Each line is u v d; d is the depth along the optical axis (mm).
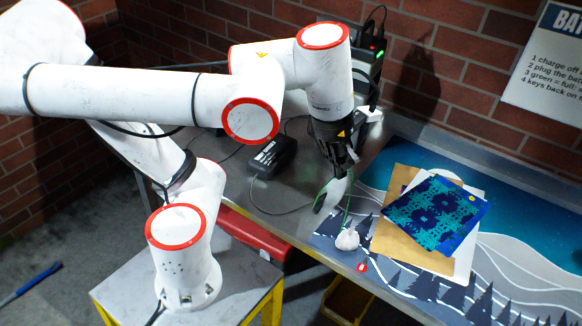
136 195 2286
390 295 925
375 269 972
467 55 1128
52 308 1785
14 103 564
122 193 2291
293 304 1581
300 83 635
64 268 1930
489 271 985
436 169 1241
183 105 553
